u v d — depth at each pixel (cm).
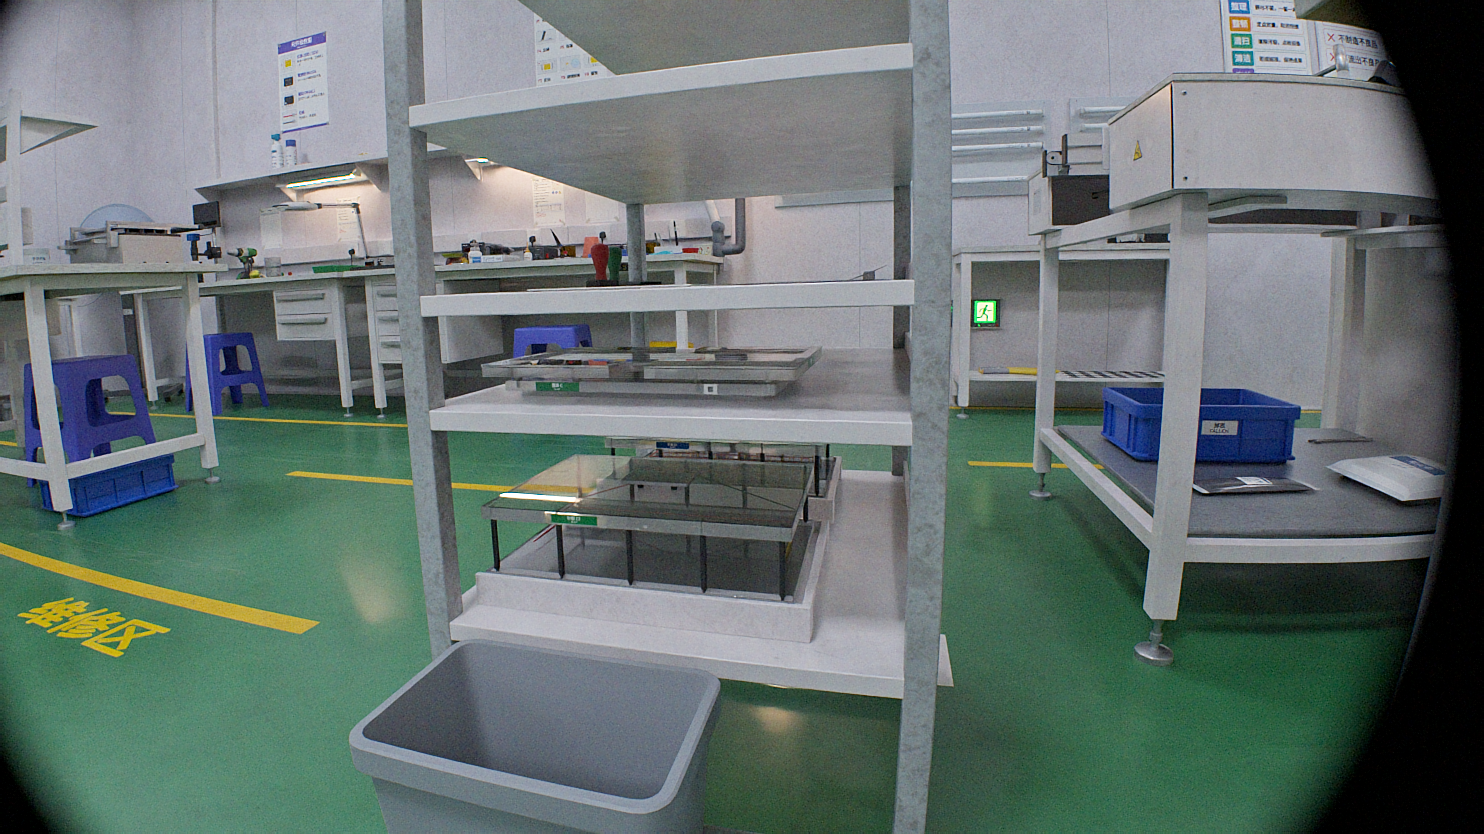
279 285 347.2
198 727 88.5
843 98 51.3
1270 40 263.6
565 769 56.0
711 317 342.0
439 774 41.3
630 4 78.5
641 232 110.8
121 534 168.5
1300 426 247.9
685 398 60.7
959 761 80.9
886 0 78.3
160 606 126.8
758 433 50.5
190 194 448.1
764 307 49.0
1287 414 125.9
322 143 409.5
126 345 434.0
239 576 143.1
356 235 410.9
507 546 160.5
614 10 80.1
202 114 435.9
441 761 41.9
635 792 54.3
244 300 445.1
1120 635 107.5
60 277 169.9
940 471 47.1
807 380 69.9
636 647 56.2
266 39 412.2
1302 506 102.8
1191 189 85.6
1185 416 92.7
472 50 372.3
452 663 55.6
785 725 90.7
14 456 263.0
